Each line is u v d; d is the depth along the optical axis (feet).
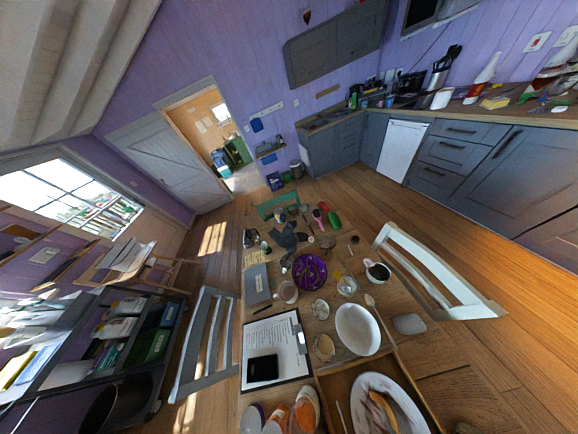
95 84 4.493
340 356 1.588
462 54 4.076
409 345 1.474
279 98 6.557
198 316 2.084
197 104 11.565
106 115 5.694
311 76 5.538
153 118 5.964
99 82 4.482
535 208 2.846
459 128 3.490
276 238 3.159
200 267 6.555
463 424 1.066
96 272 4.241
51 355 2.456
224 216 9.022
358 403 1.268
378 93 5.726
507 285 3.012
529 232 3.038
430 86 4.727
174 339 4.213
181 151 7.076
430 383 1.279
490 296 2.987
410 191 5.563
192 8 4.441
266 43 5.286
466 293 1.334
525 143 2.688
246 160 14.514
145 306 3.868
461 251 3.694
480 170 3.412
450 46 4.230
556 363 2.252
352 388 1.325
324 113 7.395
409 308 1.668
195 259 7.061
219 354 3.923
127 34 3.991
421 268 3.736
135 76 5.150
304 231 3.038
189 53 5.051
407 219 4.808
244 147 13.558
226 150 14.597
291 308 2.092
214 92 11.283
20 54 2.581
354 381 1.380
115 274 4.620
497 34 3.437
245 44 5.190
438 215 4.546
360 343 1.525
